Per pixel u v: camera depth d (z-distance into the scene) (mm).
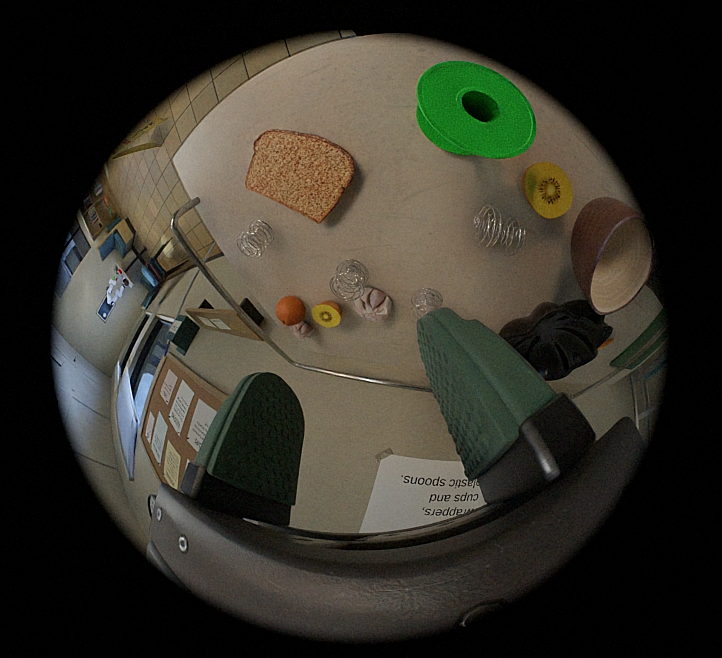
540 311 130
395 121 67
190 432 415
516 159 54
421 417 392
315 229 188
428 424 379
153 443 371
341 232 187
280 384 72
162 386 569
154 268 1252
